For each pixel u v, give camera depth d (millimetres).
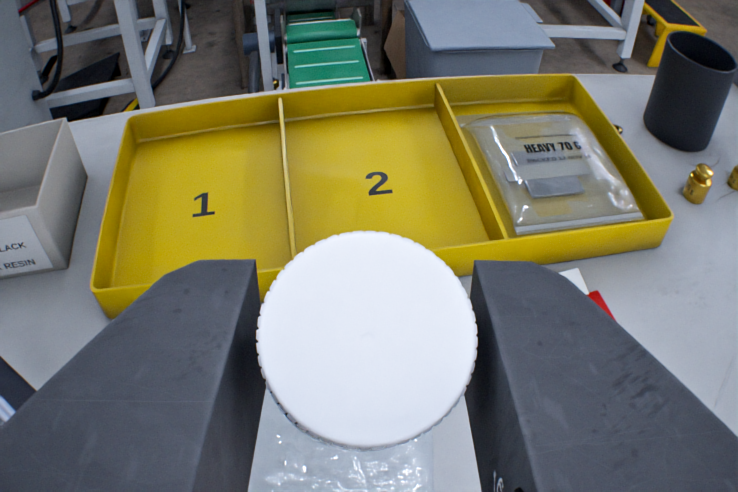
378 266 82
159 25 2199
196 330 81
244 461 84
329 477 325
